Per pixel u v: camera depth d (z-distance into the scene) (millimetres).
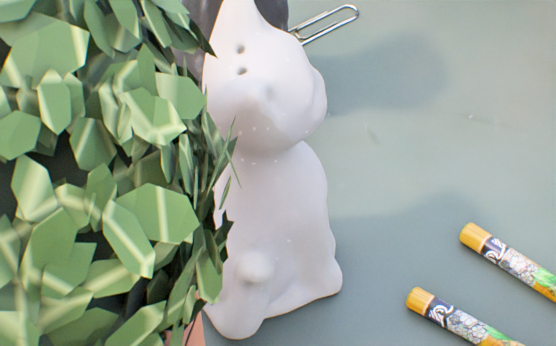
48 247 181
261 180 371
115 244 190
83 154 186
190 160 211
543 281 415
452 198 443
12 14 186
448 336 411
